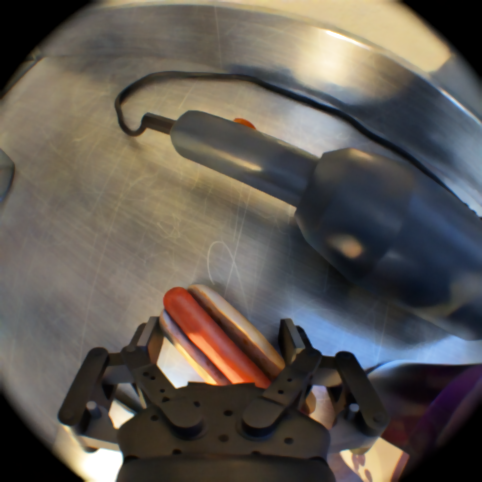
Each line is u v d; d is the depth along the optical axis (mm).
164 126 179
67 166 225
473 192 229
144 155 230
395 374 138
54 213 207
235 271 197
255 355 158
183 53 272
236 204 215
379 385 139
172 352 175
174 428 72
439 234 116
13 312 171
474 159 193
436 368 111
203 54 264
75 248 197
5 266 186
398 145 251
